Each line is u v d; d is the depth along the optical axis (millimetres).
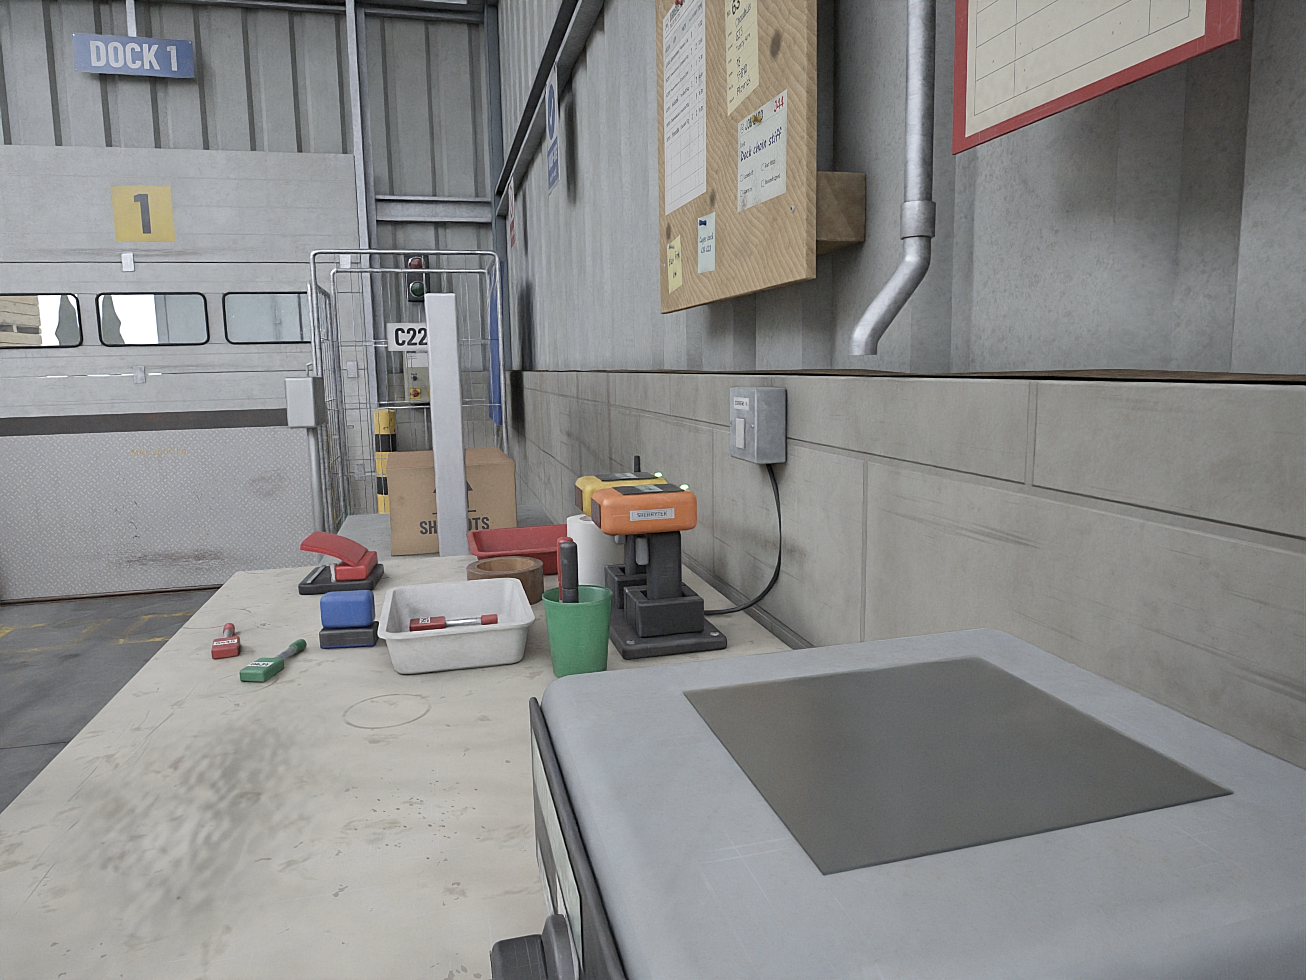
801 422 915
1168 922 213
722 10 1034
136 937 461
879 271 852
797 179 855
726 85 1037
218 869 526
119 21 4430
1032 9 500
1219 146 505
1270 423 395
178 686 839
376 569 1259
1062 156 596
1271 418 394
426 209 4963
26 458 4380
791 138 863
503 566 1175
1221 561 425
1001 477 592
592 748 318
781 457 956
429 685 833
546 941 291
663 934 213
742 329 1271
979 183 688
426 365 4930
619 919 228
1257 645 407
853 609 822
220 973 433
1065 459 530
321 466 3605
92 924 472
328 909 485
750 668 396
